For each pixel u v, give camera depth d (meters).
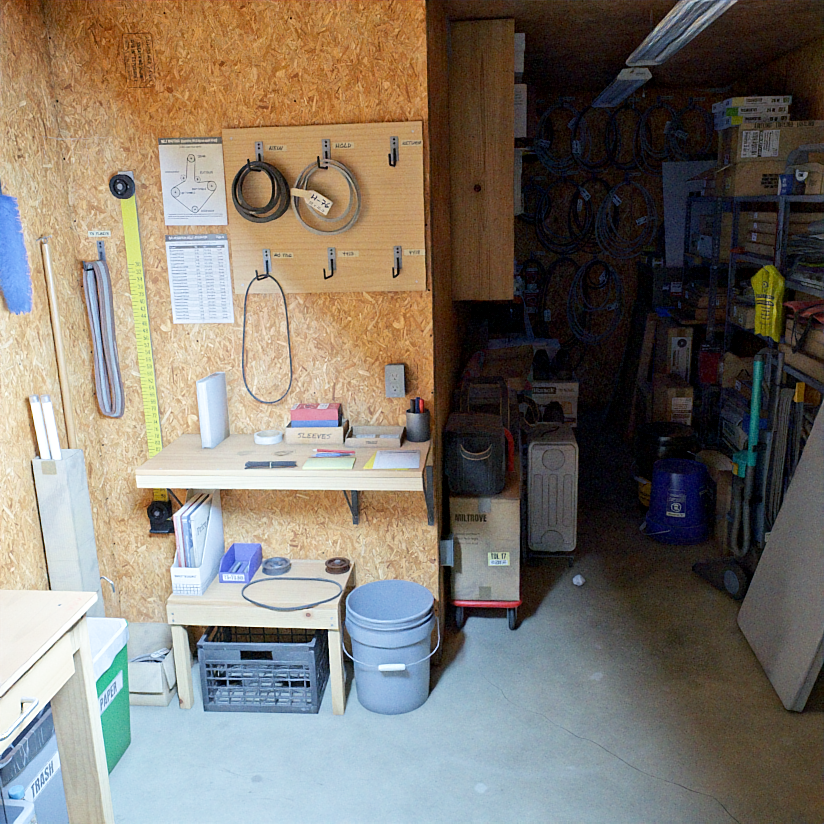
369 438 2.660
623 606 3.413
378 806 2.322
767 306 3.865
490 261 3.692
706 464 4.308
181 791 2.405
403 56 2.508
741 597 3.388
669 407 4.517
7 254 2.269
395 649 2.660
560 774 2.429
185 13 2.546
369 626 2.649
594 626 3.261
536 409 3.583
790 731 2.593
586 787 2.373
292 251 2.675
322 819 2.279
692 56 4.578
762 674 2.904
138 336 2.813
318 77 2.550
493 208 3.633
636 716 2.689
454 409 3.463
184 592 2.718
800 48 4.394
